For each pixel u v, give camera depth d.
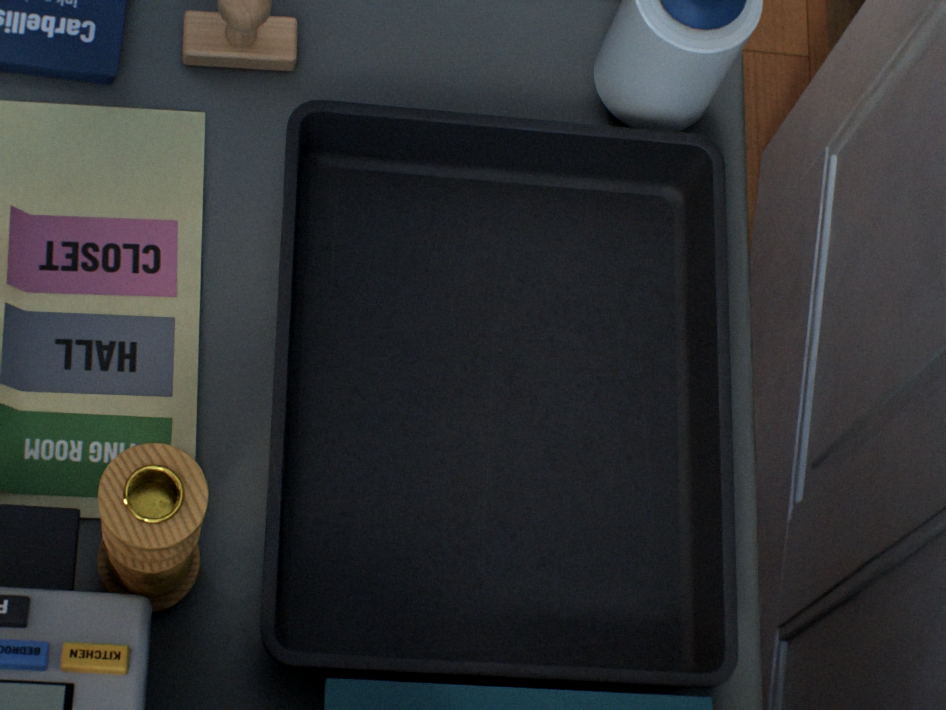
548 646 1.083
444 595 1.084
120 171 1.136
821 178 1.815
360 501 1.093
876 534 1.457
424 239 1.150
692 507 1.117
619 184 1.180
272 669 1.060
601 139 1.139
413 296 1.138
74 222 1.121
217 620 1.064
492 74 1.197
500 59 1.201
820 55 2.132
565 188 1.175
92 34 1.144
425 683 1.003
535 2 1.218
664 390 1.143
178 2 1.179
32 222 1.117
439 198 1.160
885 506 1.450
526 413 1.125
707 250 1.136
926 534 1.358
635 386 1.141
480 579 1.090
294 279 1.124
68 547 1.008
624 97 1.165
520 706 1.005
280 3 1.190
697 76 1.123
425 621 1.077
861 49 1.768
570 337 1.145
